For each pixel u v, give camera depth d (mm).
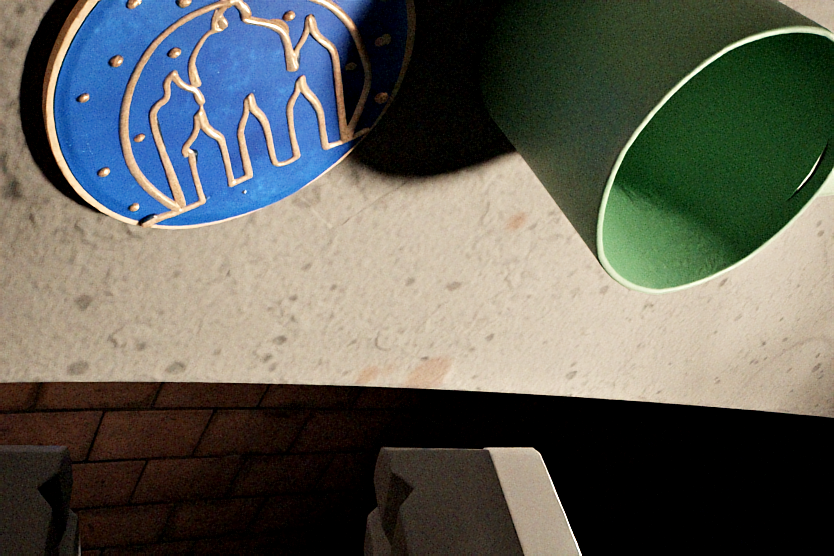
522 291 317
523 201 277
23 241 189
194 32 163
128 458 1491
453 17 203
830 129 220
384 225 255
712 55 167
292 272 251
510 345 341
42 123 167
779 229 240
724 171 246
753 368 478
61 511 75
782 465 3495
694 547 3018
